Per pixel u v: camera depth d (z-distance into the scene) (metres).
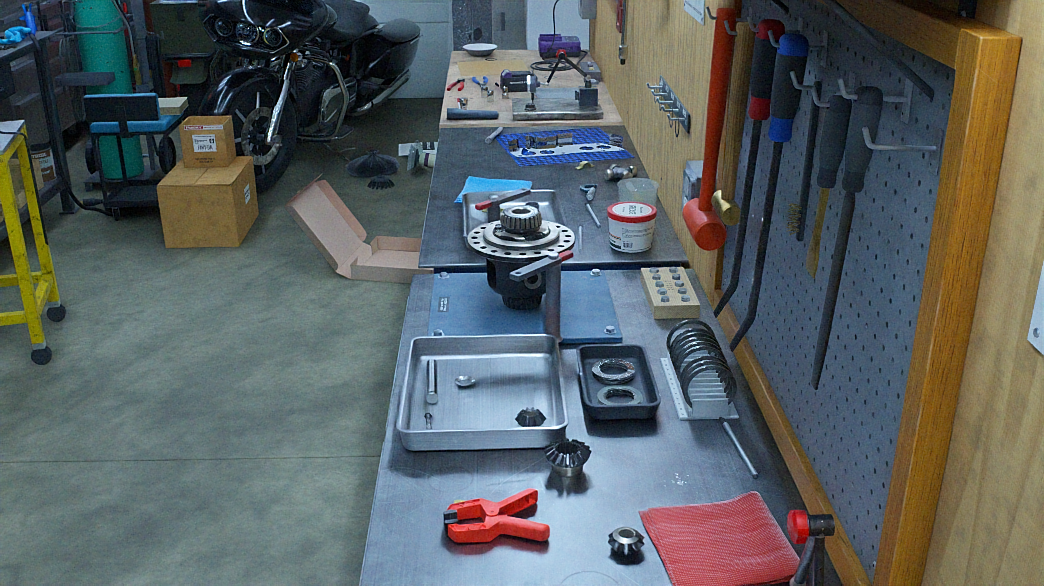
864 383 1.066
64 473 3.028
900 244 0.962
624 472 1.428
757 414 1.568
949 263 0.839
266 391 3.482
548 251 1.801
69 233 4.906
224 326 3.950
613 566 1.243
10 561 2.649
